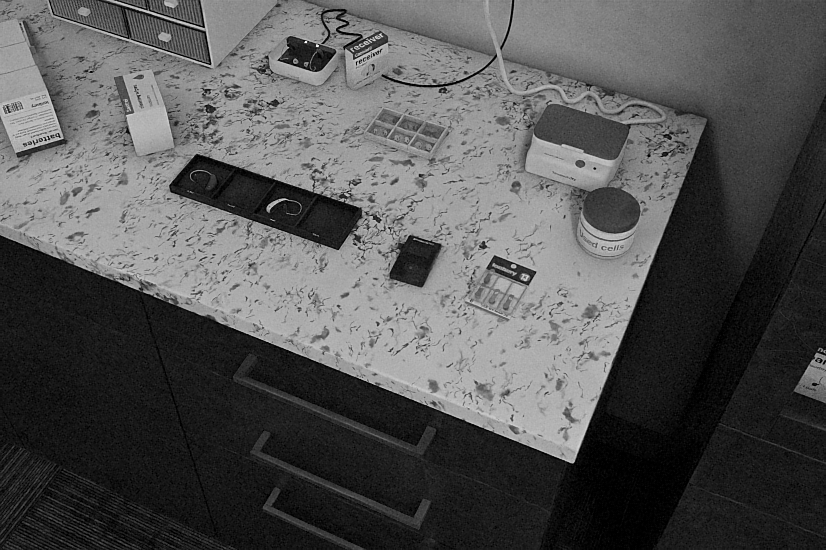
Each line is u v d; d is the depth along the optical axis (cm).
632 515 195.4
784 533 122.4
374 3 148.9
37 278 132.8
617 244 116.8
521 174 128.7
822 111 121.7
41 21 149.0
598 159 124.7
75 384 154.8
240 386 129.6
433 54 145.3
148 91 127.0
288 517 146.1
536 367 108.4
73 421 167.6
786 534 122.4
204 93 138.4
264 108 136.5
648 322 174.1
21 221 121.5
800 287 92.2
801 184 114.3
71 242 119.4
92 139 131.7
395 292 115.1
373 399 116.5
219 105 136.8
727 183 144.4
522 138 133.4
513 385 106.8
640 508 196.4
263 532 166.3
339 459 132.5
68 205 123.5
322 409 116.4
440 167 129.3
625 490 199.0
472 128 134.5
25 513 193.4
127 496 184.5
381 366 108.1
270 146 131.4
